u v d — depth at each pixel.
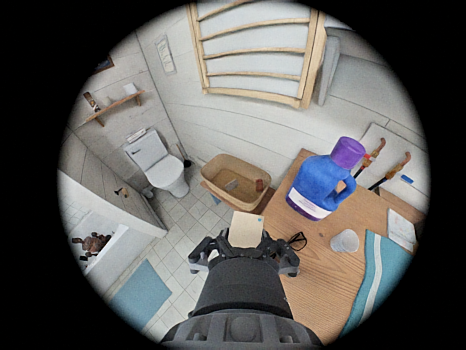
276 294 0.059
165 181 1.039
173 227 1.197
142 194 1.427
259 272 0.076
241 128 0.750
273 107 0.518
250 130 0.717
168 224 1.218
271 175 0.904
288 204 0.380
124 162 1.069
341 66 0.248
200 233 1.161
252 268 0.079
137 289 0.746
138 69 0.733
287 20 0.208
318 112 0.409
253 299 0.051
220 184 1.010
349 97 0.298
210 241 0.161
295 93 0.402
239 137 0.825
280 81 0.399
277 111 0.521
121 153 1.002
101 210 0.506
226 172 1.093
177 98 0.909
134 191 1.246
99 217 0.919
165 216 1.280
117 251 0.718
